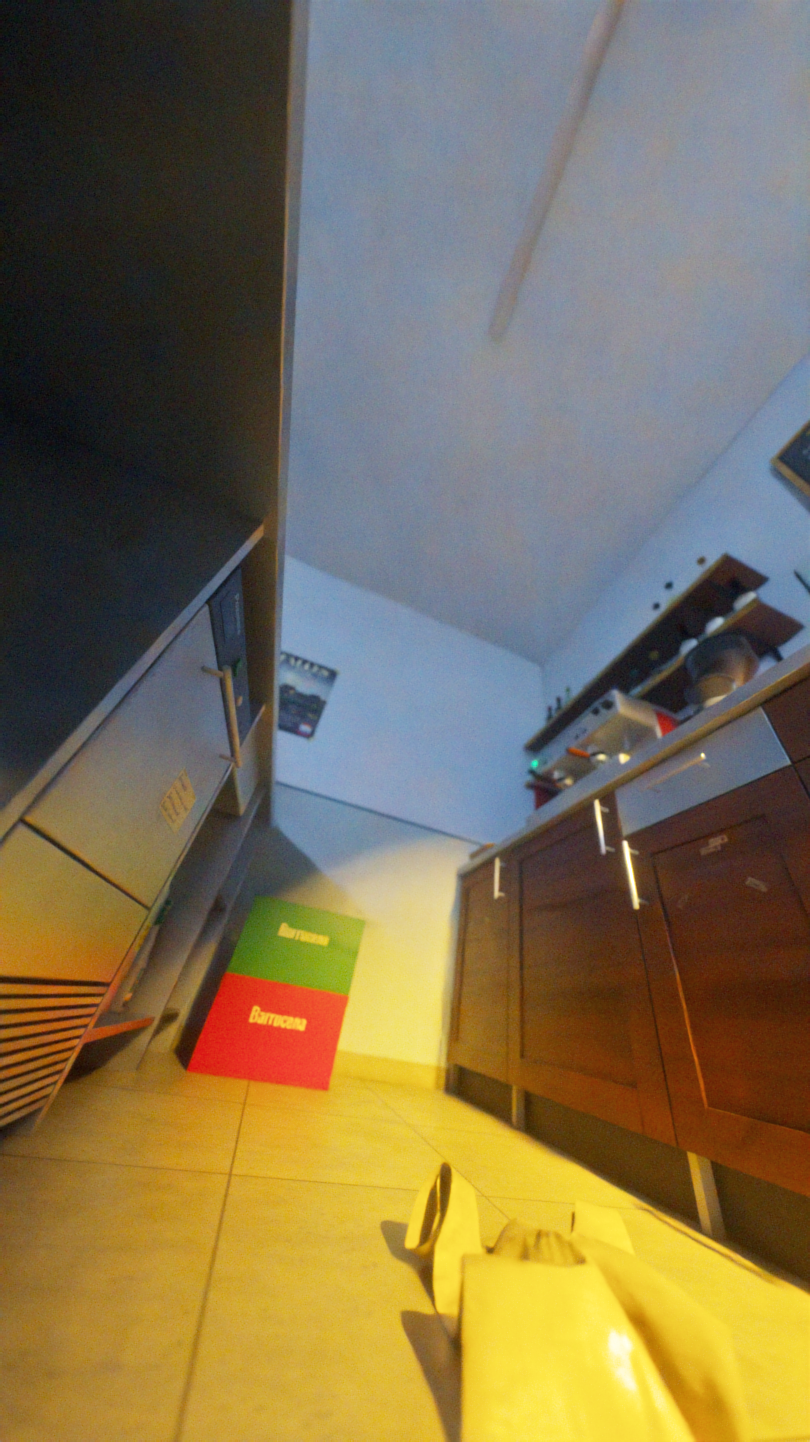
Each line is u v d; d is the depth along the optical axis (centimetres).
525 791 243.2
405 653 269.9
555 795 178.8
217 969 140.9
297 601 257.4
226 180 35.2
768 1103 57.4
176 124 33.2
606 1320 27.7
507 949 134.7
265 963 120.0
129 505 51.9
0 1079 42.5
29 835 33.4
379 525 252.3
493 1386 24.0
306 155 145.4
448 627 304.7
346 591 281.7
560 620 289.1
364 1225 44.8
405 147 141.1
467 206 149.4
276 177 34.7
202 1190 45.7
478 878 175.5
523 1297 28.0
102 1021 71.6
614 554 245.5
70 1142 51.2
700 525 194.9
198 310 42.3
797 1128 53.7
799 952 59.5
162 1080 89.0
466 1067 135.8
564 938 110.2
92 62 31.5
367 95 134.1
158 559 48.8
